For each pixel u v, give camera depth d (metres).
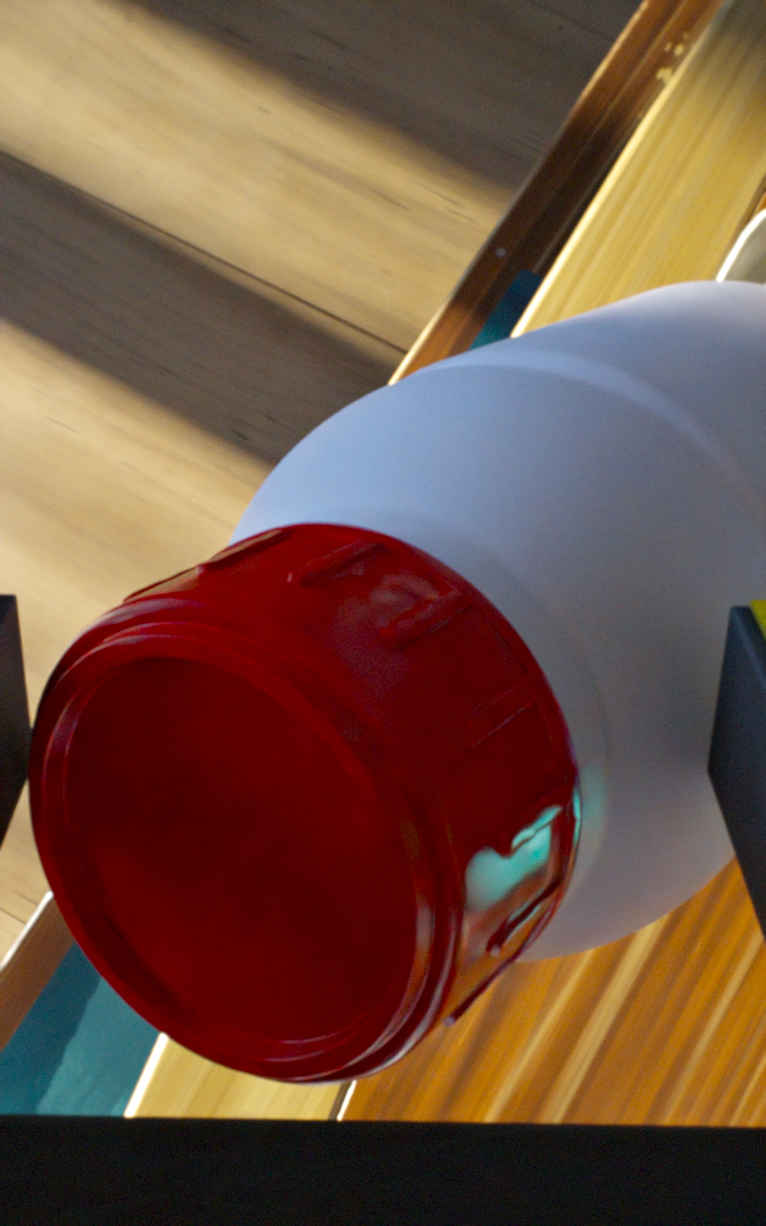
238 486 1.362
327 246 1.420
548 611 0.155
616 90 0.936
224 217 1.432
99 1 1.497
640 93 0.934
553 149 0.927
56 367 1.398
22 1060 0.799
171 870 0.151
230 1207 0.068
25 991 0.808
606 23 1.472
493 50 1.468
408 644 0.138
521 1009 0.504
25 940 0.815
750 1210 0.069
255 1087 0.500
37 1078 0.796
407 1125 0.073
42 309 1.413
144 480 1.367
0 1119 0.073
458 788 0.134
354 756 0.131
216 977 0.153
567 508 0.158
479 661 0.143
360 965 0.142
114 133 1.459
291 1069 0.148
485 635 0.146
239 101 1.463
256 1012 0.152
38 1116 0.073
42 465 1.374
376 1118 0.497
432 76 1.463
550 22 1.474
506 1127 0.073
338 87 1.463
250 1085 0.501
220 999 0.154
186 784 0.146
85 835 0.156
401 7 1.484
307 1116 0.498
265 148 1.449
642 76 0.937
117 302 1.413
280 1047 0.150
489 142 1.443
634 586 0.157
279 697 0.133
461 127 1.448
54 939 0.815
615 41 1.466
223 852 0.147
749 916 0.509
